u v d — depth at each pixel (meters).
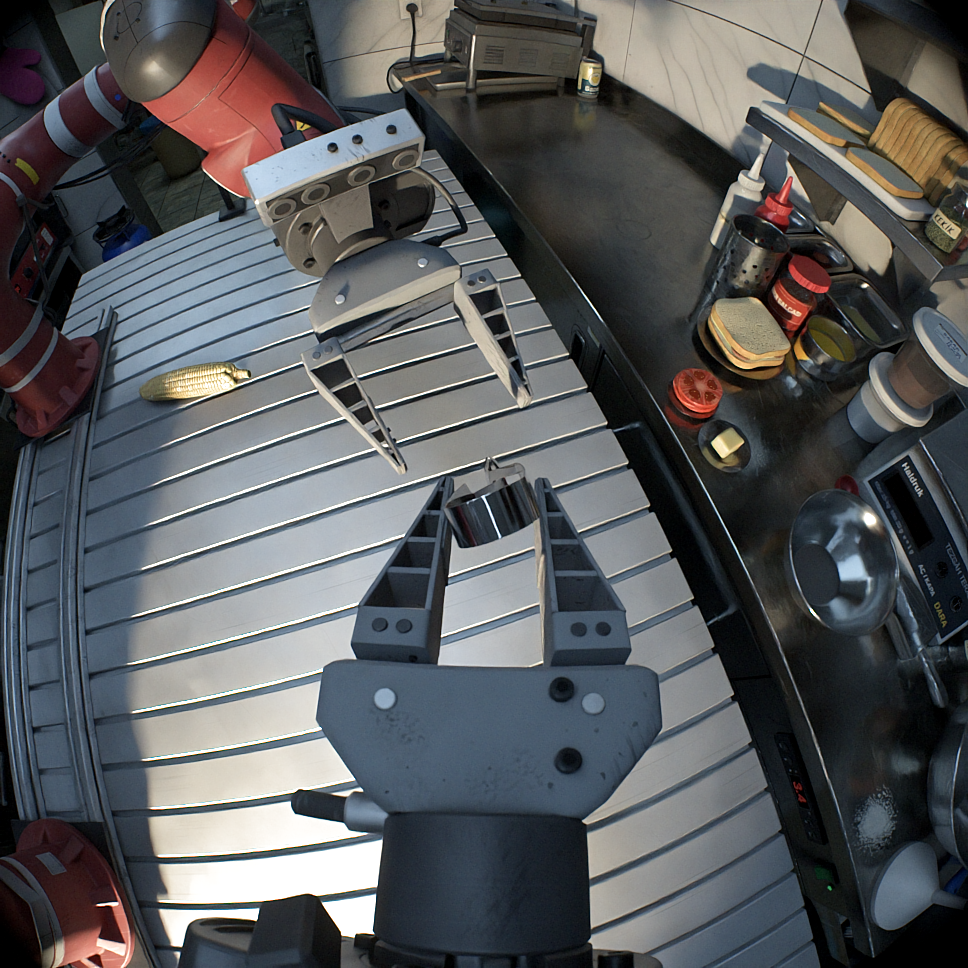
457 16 0.995
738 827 0.346
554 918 0.062
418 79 1.149
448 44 1.117
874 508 0.458
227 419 0.575
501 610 0.463
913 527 0.421
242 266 0.726
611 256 0.686
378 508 0.515
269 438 0.560
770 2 0.472
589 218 0.736
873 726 0.364
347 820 0.089
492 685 0.104
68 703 0.377
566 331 0.834
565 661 0.120
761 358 0.548
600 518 0.504
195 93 0.176
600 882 0.334
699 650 0.435
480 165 0.846
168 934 0.283
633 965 0.056
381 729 0.095
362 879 0.339
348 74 1.281
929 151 0.325
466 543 0.123
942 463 0.409
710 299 0.644
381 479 0.531
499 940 0.056
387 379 0.594
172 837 0.343
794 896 0.297
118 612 0.457
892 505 0.442
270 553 0.493
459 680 0.105
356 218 0.223
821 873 0.371
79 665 0.413
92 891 0.255
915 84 0.337
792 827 0.453
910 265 0.444
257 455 0.549
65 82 0.816
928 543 0.406
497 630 0.454
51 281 1.190
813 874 0.398
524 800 0.083
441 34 1.234
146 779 0.371
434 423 0.562
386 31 1.168
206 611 0.462
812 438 0.531
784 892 0.302
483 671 0.107
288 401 0.589
